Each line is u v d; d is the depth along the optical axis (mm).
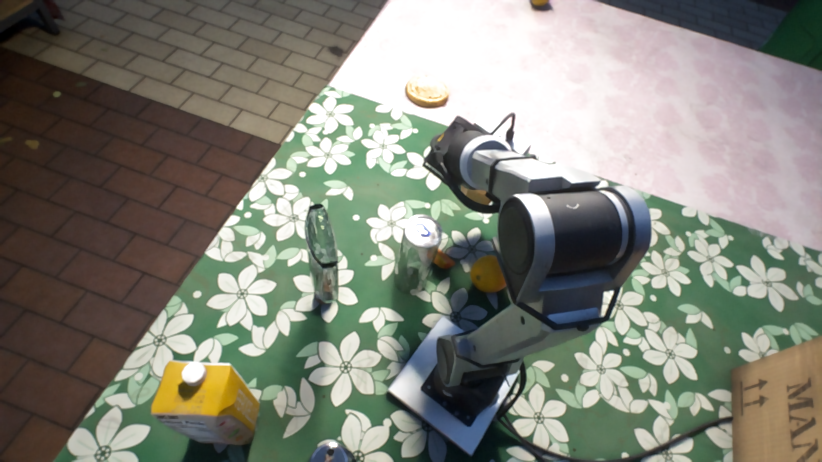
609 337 749
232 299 697
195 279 706
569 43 1230
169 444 578
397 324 711
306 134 909
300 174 850
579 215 300
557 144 997
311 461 391
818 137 1147
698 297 818
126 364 625
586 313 335
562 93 1102
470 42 1169
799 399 594
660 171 995
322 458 393
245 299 699
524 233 299
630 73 1190
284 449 592
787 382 624
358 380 655
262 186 822
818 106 1227
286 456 588
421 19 1196
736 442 669
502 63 1137
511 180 353
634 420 678
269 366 648
